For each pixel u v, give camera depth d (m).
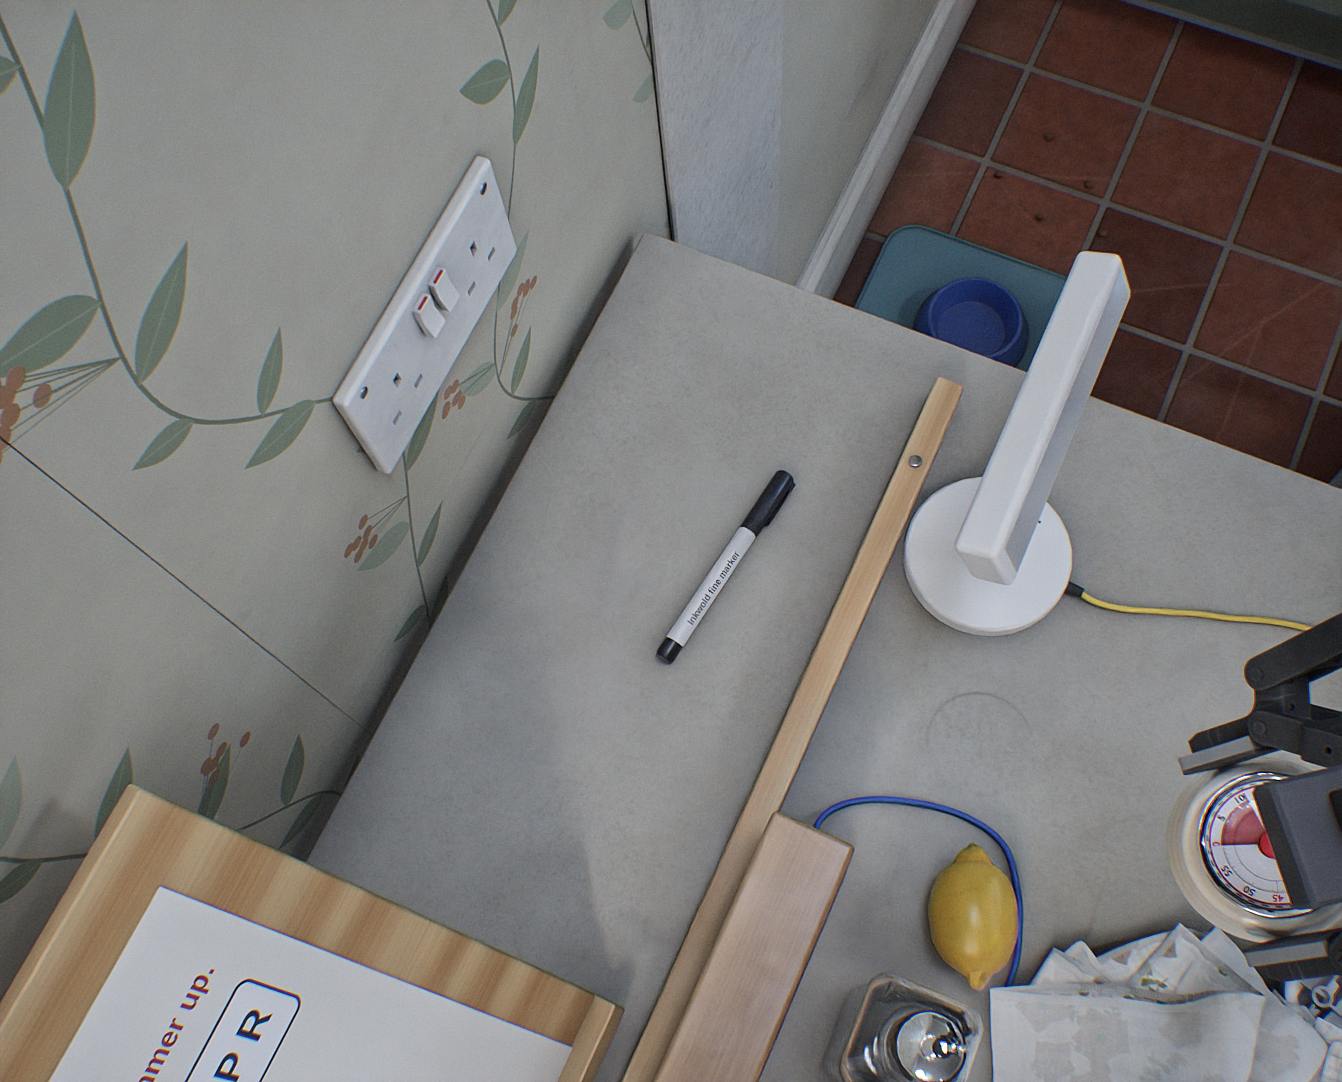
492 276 0.754
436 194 0.673
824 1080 0.778
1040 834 0.816
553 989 0.749
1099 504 0.883
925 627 0.862
